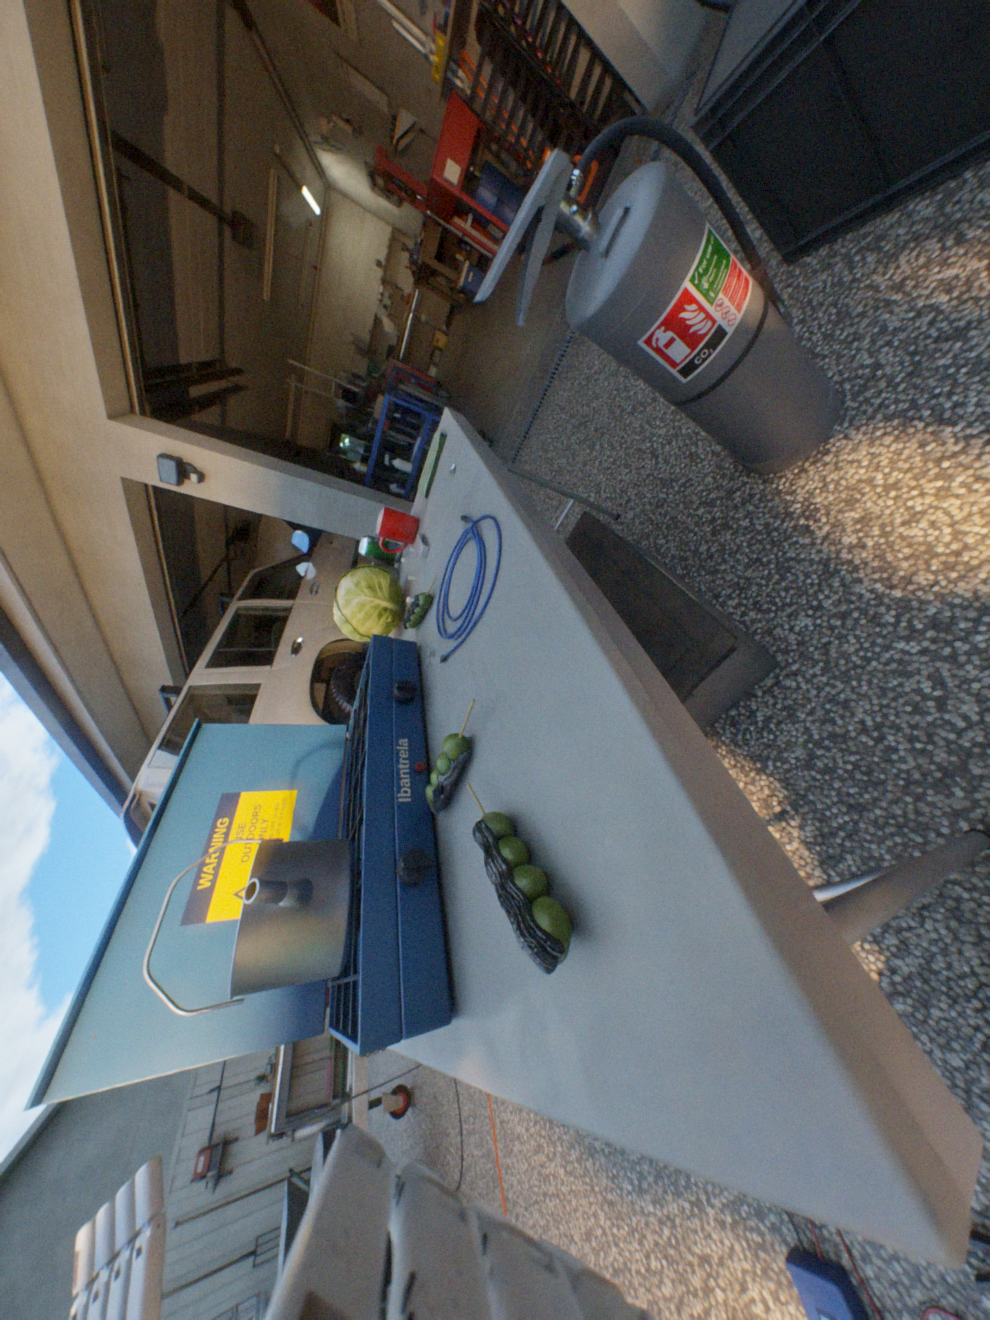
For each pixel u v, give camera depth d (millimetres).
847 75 448
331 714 2834
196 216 2233
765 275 500
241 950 287
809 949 107
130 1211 188
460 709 383
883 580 539
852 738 544
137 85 1513
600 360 1437
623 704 177
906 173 526
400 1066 2161
